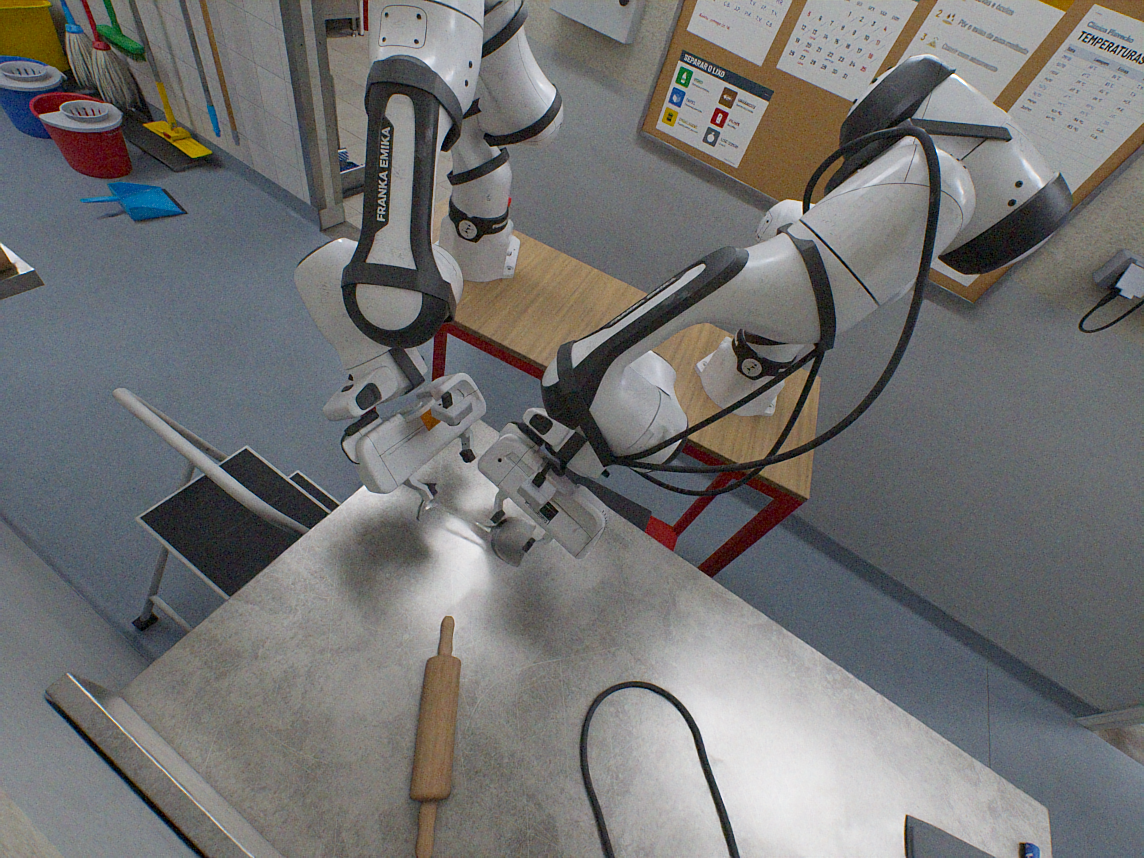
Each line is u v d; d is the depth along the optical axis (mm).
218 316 1995
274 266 2254
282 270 2251
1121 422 1224
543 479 589
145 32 2199
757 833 586
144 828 367
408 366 583
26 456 1480
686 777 605
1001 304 1215
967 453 1468
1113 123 944
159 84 2344
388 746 551
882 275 408
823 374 1561
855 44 1073
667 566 781
